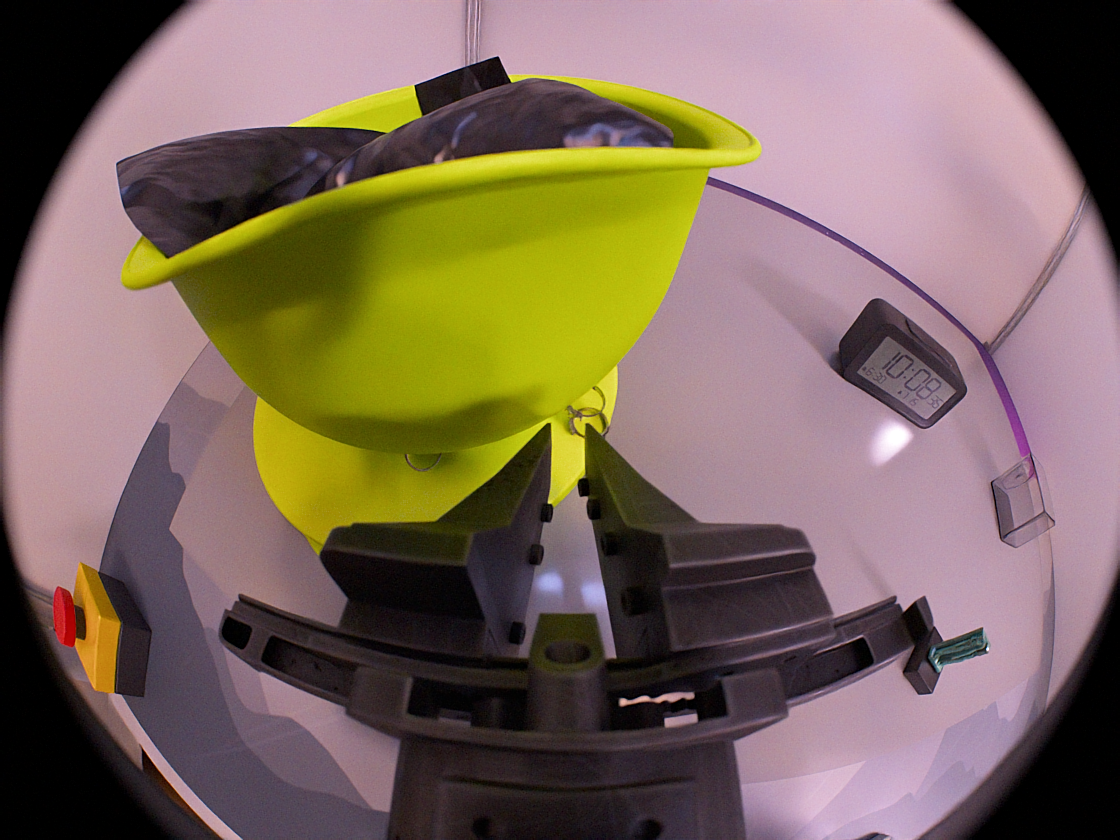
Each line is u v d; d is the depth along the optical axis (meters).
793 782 0.097
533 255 0.060
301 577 0.140
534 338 0.080
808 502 0.186
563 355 0.091
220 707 0.085
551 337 0.083
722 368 0.234
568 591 0.154
